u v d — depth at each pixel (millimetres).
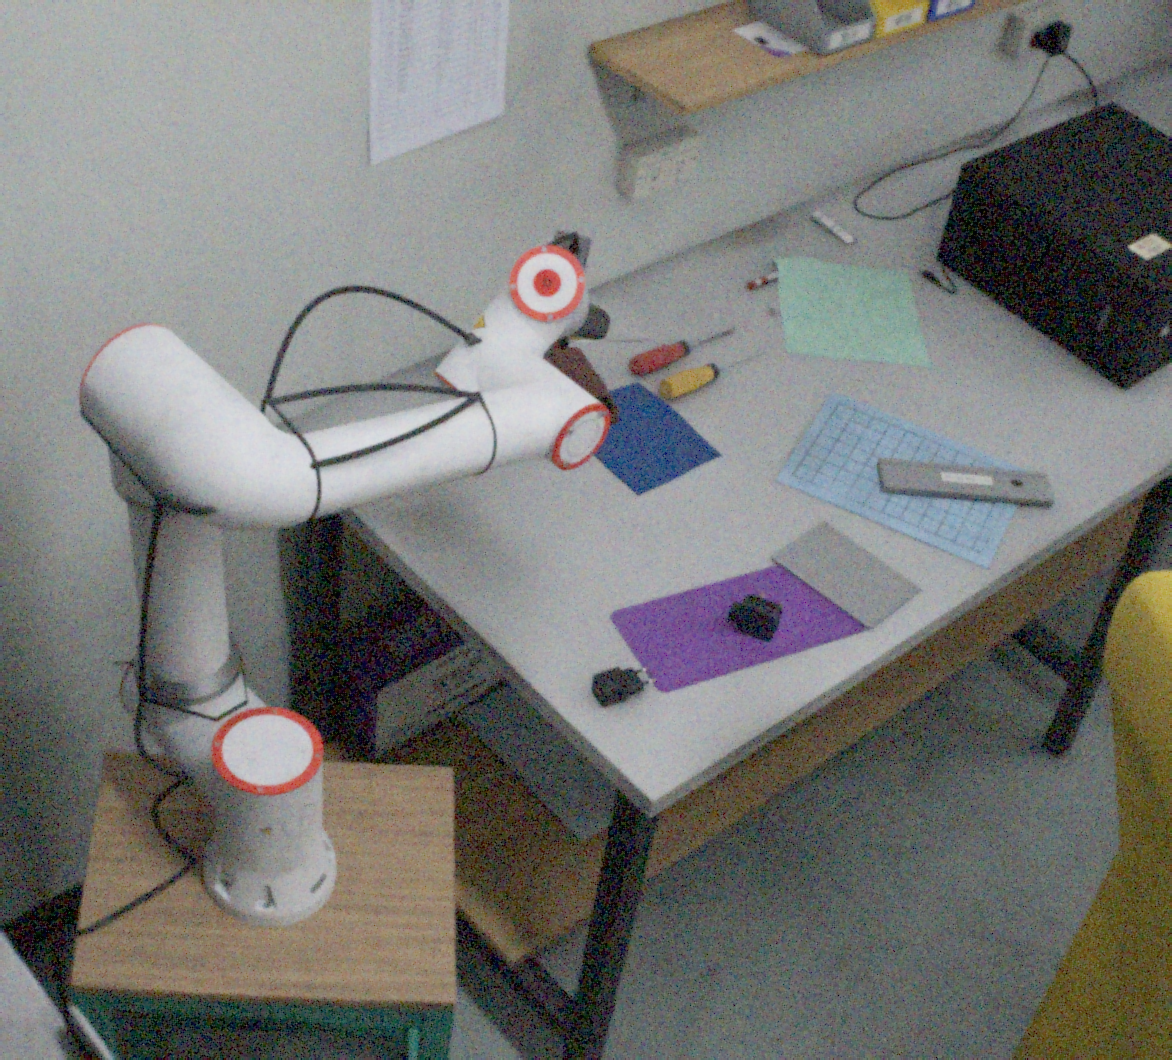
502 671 2134
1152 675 1597
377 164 2223
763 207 2853
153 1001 1909
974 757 3165
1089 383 2648
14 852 2517
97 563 2297
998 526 2385
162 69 1909
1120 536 3306
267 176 2110
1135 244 2609
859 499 2392
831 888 2925
